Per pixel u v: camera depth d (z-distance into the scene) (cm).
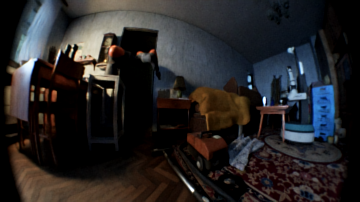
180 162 70.2
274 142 76.9
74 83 50.8
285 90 162.1
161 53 158.5
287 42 118.1
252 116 133.7
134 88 288.3
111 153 67.0
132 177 45.6
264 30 136.3
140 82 296.8
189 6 139.8
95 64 108.2
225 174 49.3
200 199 31.2
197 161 59.1
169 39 165.1
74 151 42.7
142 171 54.0
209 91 124.7
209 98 108.0
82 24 82.7
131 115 282.6
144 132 164.6
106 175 38.7
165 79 160.9
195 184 44.8
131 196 31.5
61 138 41.7
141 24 141.8
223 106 114.8
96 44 105.9
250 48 226.9
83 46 92.2
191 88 181.1
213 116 90.8
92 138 57.5
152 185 42.8
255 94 169.5
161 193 38.0
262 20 114.0
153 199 33.2
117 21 120.7
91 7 76.8
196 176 52.1
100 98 114.3
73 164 29.6
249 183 35.6
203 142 57.9
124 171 49.0
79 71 47.0
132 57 103.3
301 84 43.2
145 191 37.3
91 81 56.8
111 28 116.7
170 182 47.1
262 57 246.2
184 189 41.7
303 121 42.4
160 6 137.8
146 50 294.1
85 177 27.8
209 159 50.9
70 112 41.5
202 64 194.3
